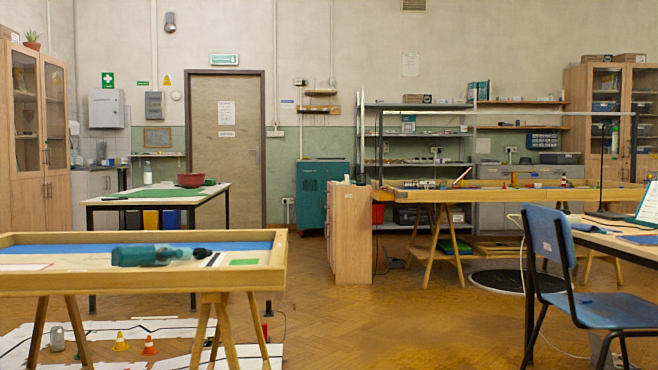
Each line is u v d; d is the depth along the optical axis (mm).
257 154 6258
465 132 5962
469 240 4263
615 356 2276
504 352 2479
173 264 1522
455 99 5945
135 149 6041
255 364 2172
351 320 2950
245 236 1901
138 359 2399
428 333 2738
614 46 6402
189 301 3326
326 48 6134
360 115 6217
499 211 5839
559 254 1688
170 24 5928
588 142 5897
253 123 6234
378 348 2531
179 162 6085
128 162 6037
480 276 3915
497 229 5851
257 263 1529
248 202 6292
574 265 1600
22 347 2536
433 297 3412
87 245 1824
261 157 6239
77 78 5939
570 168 5869
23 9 4791
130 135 6019
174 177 6097
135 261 1405
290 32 6089
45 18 5215
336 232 3717
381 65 6197
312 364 2341
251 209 6300
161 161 6073
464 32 6248
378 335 2709
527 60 6330
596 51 6389
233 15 6026
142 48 5973
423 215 5934
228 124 6210
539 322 1996
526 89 6353
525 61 6329
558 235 1629
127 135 6016
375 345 2570
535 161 6422
